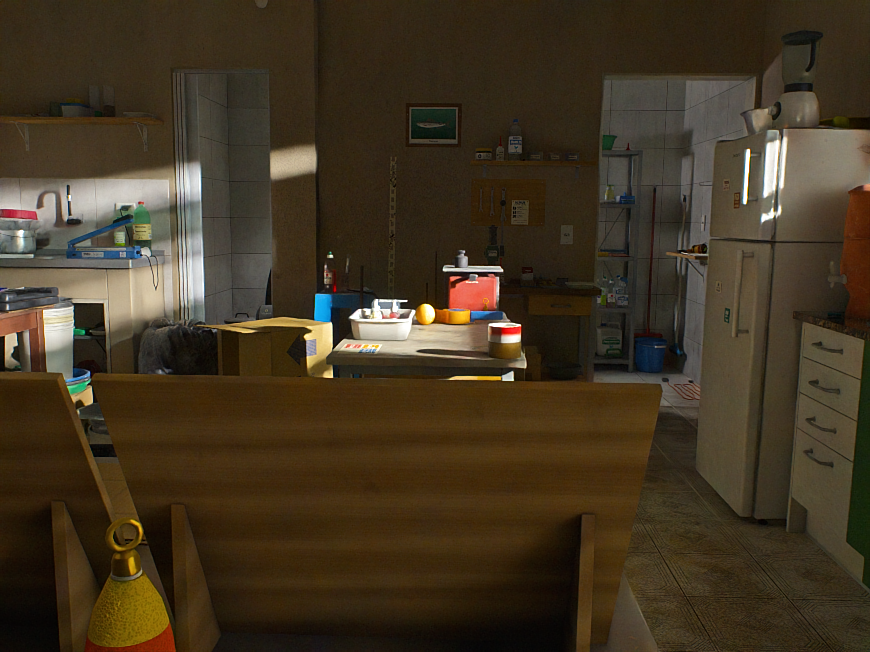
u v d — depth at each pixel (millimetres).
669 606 2455
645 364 6210
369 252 4891
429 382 579
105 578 731
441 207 4834
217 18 4609
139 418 606
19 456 637
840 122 3105
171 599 747
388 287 4749
